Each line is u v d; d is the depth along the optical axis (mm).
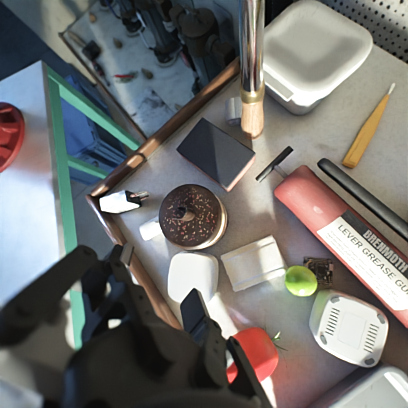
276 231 291
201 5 651
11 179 471
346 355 222
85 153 1204
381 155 277
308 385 250
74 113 1246
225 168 294
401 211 260
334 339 227
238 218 307
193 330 145
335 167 239
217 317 289
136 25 1112
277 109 323
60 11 1229
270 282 281
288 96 250
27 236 430
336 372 246
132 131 1513
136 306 88
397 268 207
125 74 1099
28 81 520
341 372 245
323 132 300
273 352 231
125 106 1053
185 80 1002
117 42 1118
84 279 104
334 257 269
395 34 319
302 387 252
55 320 68
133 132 1509
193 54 614
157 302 289
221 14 594
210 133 310
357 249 220
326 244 246
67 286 77
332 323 237
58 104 536
